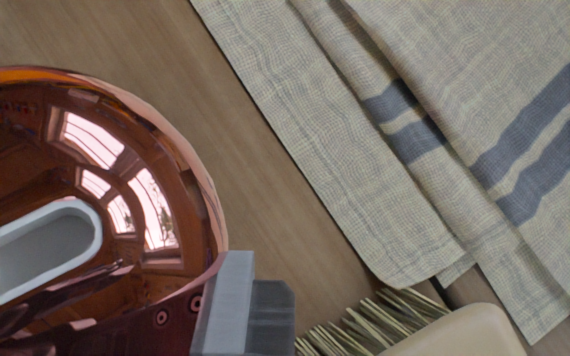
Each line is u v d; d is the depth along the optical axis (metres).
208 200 0.146
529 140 0.333
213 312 0.132
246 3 0.324
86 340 0.130
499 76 0.334
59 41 0.312
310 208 0.323
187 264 0.138
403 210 0.326
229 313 0.131
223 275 0.143
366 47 0.326
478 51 0.334
